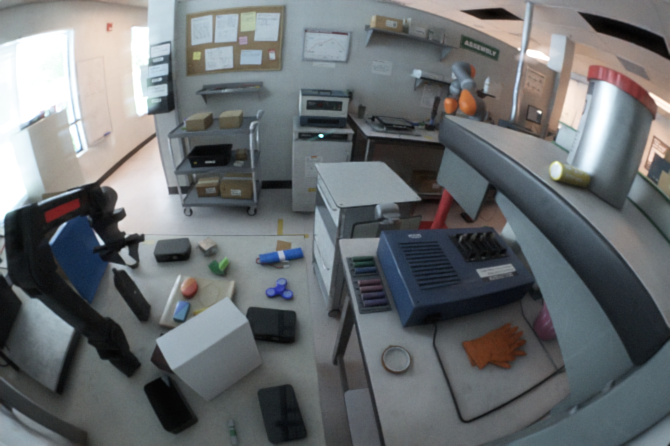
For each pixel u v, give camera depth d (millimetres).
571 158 159
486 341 536
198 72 2027
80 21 1399
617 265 71
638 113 76
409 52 2173
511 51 2138
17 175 1103
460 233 746
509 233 829
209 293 621
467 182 241
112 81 2595
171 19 1585
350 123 2577
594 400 63
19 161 1066
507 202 197
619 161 106
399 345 558
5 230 144
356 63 2212
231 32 1860
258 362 479
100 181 2715
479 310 618
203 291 622
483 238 743
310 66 2185
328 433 979
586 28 1217
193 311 549
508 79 2360
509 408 383
